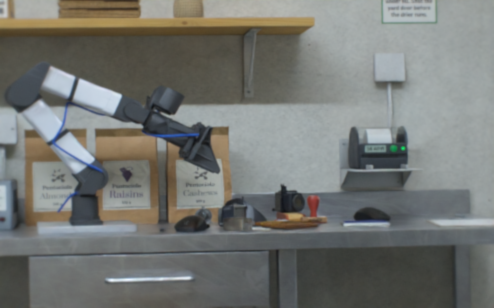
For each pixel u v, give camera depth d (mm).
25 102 2982
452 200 3507
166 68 3449
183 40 3454
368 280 3501
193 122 3456
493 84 3536
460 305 3461
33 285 2813
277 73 3478
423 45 3518
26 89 2982
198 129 3091
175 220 3277
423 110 3517
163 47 3448
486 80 3534
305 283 3484
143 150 3279
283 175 3479
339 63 3495
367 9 3503
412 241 2900
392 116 3509
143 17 3443
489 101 3535
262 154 3474
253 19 3218
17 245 2814
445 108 3523
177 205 3277
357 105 3499
